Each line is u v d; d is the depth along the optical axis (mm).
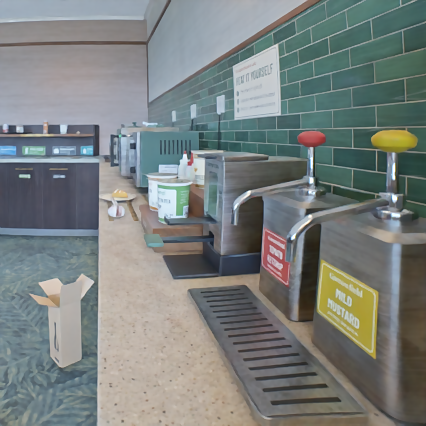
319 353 342
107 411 278
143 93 4203
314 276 408
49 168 3634
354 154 694
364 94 659
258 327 391
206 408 277
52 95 4206
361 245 292
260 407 262
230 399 286
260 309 436
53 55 4208
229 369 323
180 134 1502
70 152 4176
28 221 3633
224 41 1570
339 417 249
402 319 253
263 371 308
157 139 1502
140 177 1507
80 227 3630
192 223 623
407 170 548
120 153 2018
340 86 741
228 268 585
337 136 757
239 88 1378
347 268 310
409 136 291
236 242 585
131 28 4207
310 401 264
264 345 352
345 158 726
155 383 316
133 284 572
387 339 259
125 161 2002
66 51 4208
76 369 1462
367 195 649
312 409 256
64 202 3635
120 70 4205
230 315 427
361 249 292
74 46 4208
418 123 526
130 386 313
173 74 2745
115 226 961
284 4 998
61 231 3705
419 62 521
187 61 2287
